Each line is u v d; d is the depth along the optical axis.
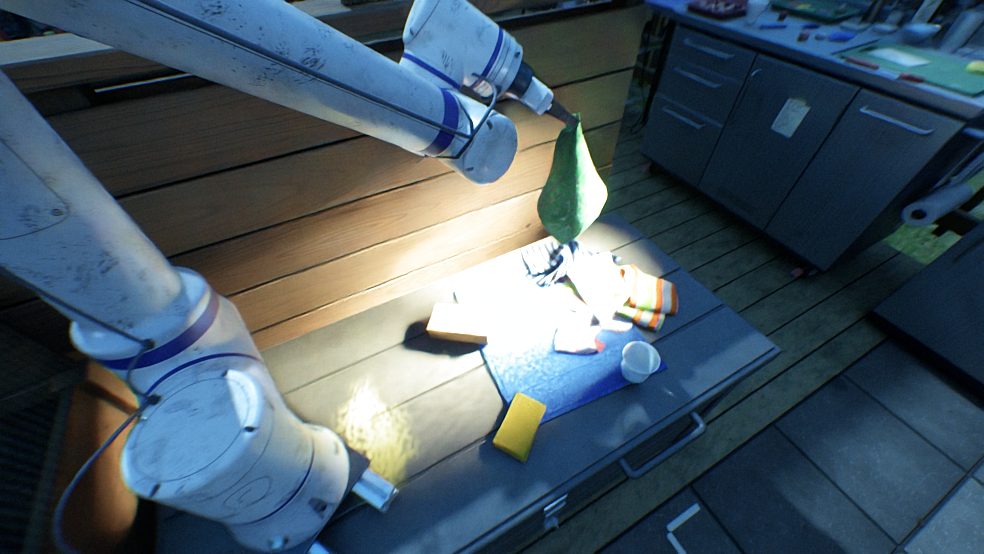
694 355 0.885
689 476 1.285
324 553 0.611
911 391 1.474
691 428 1.268
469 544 0.652
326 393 0.837
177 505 0.439
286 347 0.918
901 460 1.308
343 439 0.770
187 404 0.479
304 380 0.859
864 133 1.394
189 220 0.727
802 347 1.609
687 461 1.317
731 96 1.766
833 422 1.398
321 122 0.725
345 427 0.786
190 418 0.467
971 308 1.337
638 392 0.827
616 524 1.197
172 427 0.460
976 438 1.354
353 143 0.781
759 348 0.895
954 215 1.712
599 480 1.033
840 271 1.894
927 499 1.229
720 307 0.984
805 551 1.144
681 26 1.879
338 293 1.028
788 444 1.350
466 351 0.902
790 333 1.657
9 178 0.340
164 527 0.673
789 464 1.306
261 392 0.493
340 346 0.917
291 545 0.605
